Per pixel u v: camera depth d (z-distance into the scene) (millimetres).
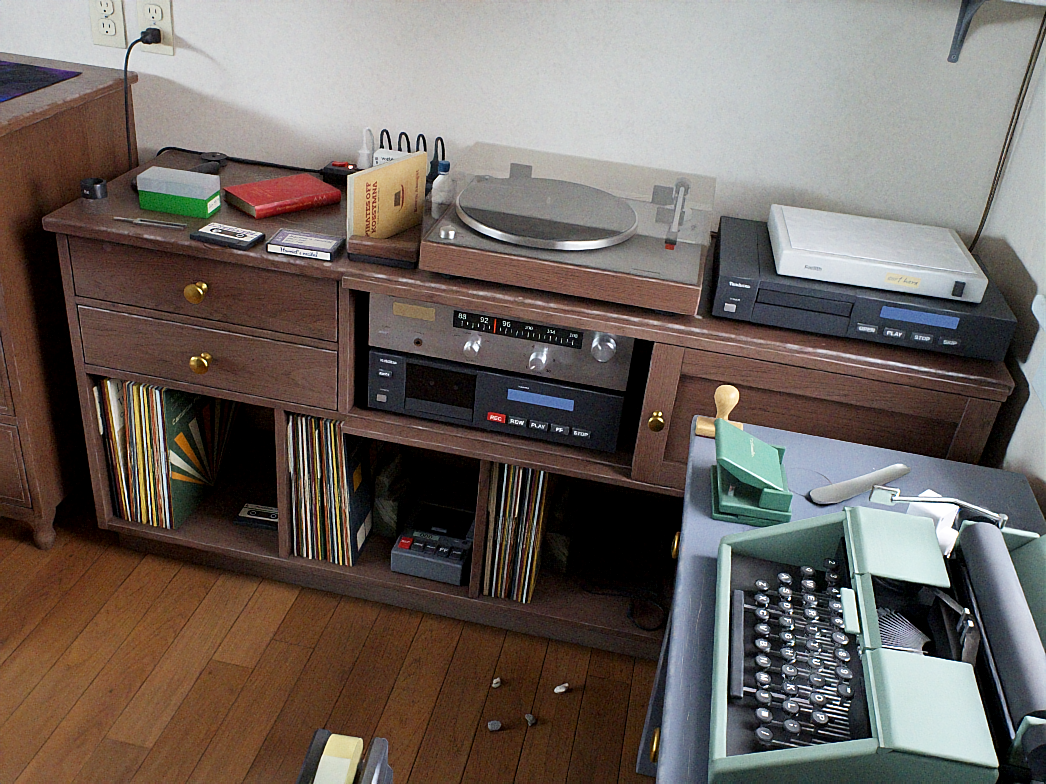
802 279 1496
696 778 858
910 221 1818
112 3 1908
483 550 1822
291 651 1831
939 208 1797
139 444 1863
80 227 1623
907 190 1793
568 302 1537
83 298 1708
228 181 1860
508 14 1782
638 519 2127
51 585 1919
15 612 1849
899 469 1310
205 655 1802
